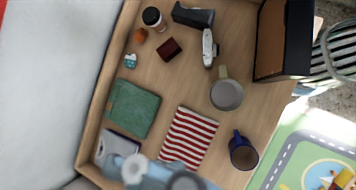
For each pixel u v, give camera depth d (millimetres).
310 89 990
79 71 503
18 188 437
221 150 532
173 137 550
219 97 527
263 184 1302
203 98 544
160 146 594
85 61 510
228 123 523
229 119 522
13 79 332
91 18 463
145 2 594
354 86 1097
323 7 1137
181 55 561
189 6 547
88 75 547
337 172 1139
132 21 600
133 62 580
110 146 608
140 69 608
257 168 1316
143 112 575
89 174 616
